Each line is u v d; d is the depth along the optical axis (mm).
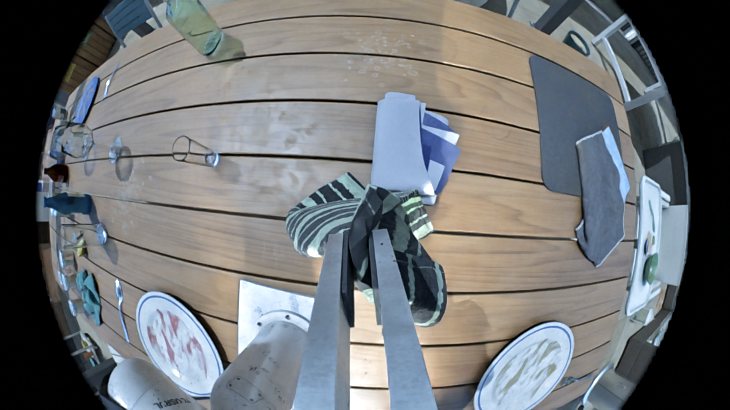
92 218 385
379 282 77
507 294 374
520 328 372
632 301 376
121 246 383
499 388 365
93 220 385
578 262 373
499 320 373
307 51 386
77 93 401
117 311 380
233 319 377
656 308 1071
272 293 367
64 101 765
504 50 382
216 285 379
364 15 387
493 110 380
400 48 384
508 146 379
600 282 377
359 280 94
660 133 1113
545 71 377
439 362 373
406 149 356
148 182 384
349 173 366
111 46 1151
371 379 373
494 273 375
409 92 382
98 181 387
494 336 373
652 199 381
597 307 370
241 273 383
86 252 384
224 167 382
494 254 376
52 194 338
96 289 382
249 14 389
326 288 76
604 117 374
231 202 381
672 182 680
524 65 381
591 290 371
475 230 377
